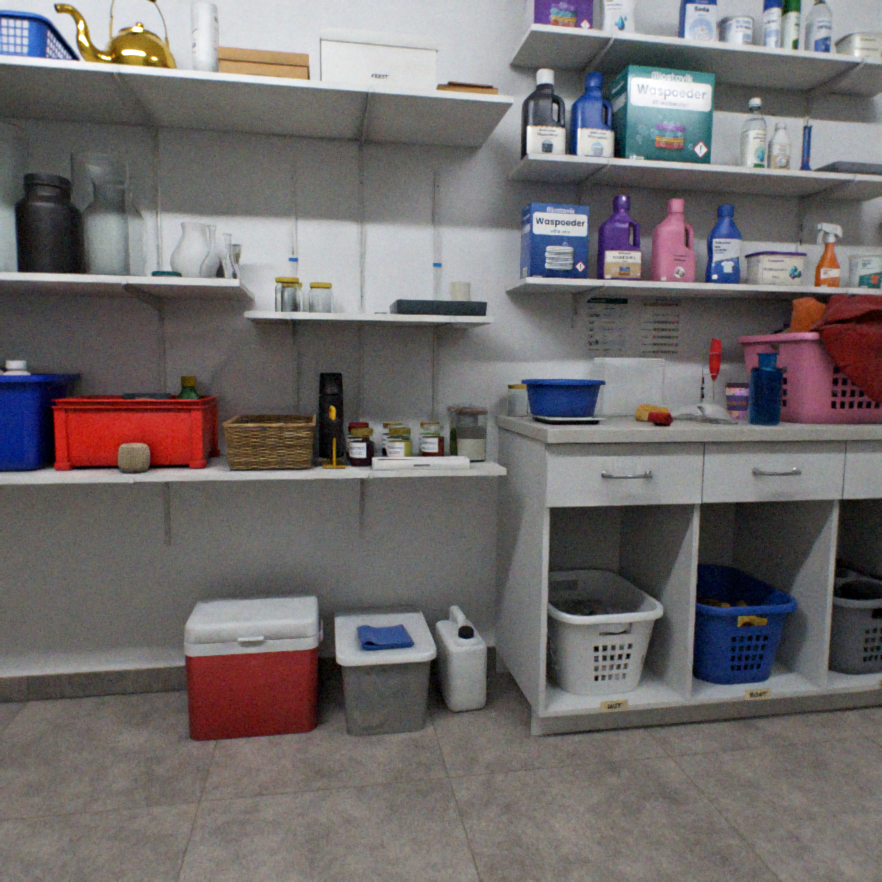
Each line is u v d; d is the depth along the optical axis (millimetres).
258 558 2204
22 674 2115
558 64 2160
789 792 1696
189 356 2106
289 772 1759
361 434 1906
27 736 1918
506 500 2206
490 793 1680
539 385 1946
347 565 2257
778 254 2209
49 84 1711
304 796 1662
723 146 2337
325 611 2260
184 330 2096
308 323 2067
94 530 2109
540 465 1855
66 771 1755
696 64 2151
